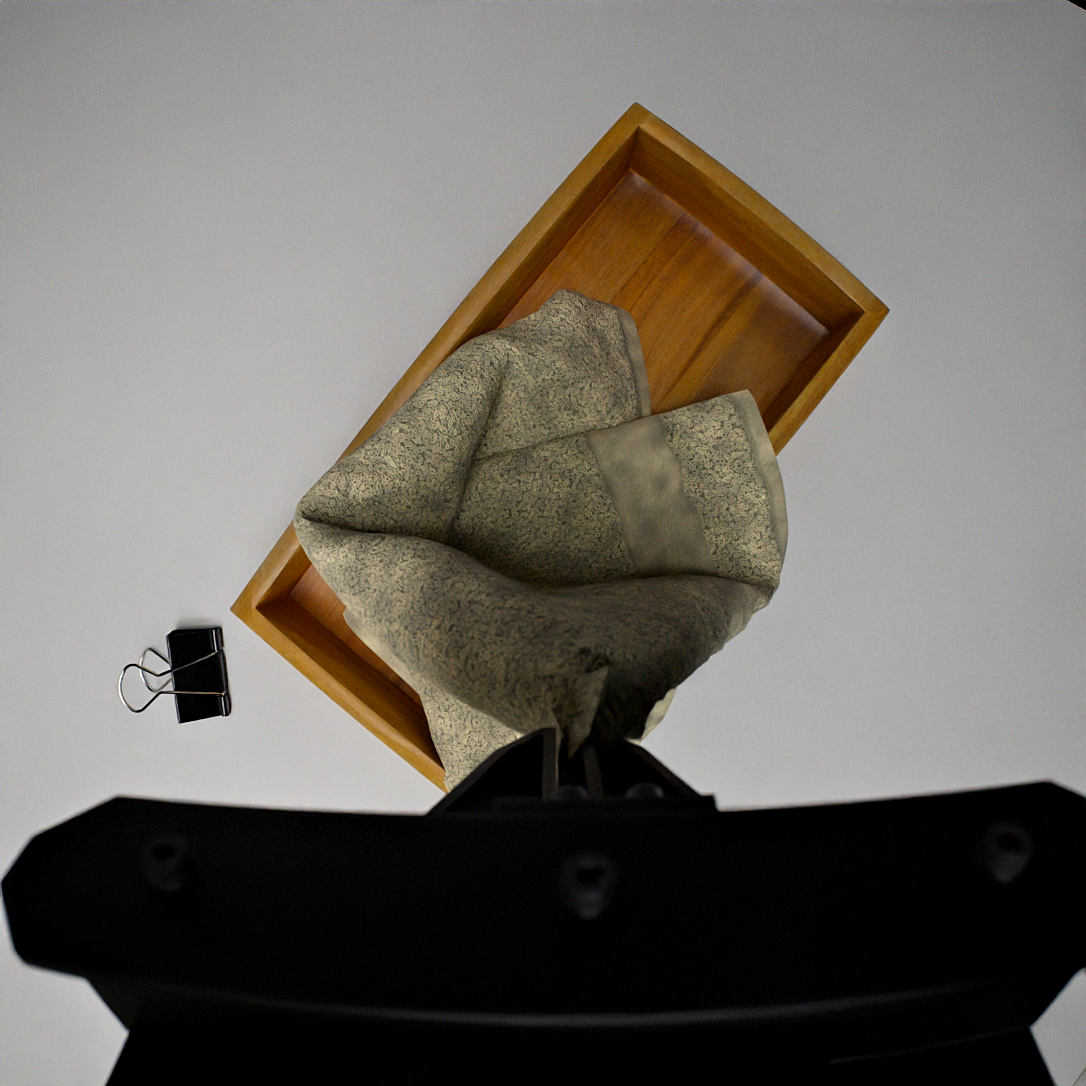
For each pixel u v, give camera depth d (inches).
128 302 13.82
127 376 14.07
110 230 13.63
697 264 12.08
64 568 14.91
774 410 11.67
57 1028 17.40
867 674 13.20
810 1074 2.49
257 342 13.64
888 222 11.84
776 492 10.70
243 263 13.43
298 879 2.16
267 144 12.99
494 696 6.03
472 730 11.79
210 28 12.69
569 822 2.33
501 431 12.32
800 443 12.73
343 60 12.55
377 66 12.50
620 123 10.36
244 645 14.62
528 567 11.43
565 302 11.49
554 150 12.42
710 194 10.80
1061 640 12.56
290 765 14.91
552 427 12.13
